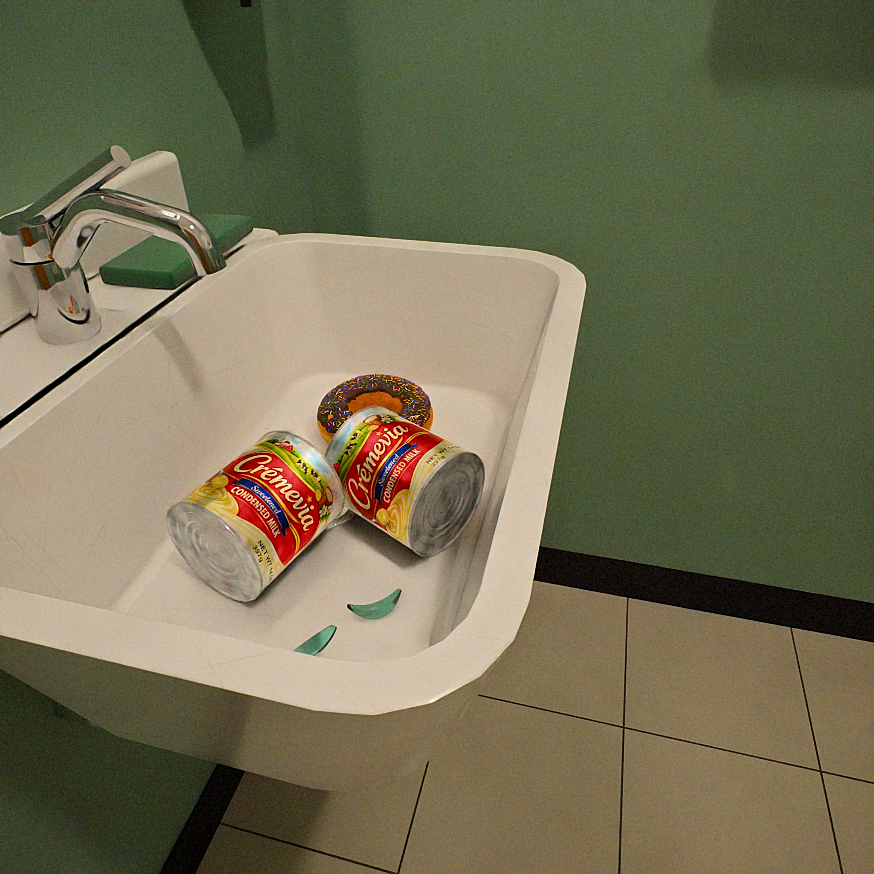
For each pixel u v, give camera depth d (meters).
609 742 1.102
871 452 1.036
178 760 0.873
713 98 0.819
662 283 0.966
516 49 0.842
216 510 0.408
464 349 0.648
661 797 1.030
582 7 0.800
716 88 0.813
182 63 0.690
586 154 0.892
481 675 0.260
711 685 1.184
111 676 0.284
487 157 0.927
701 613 1.312
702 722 1.128
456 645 0.268
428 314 0.644
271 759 0.332
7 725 0.584
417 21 0.852
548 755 1.086
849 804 1.018
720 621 1.296
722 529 1.193
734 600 1.277
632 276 0.971
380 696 0.250
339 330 0.673
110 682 0.292
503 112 0.888
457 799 1.032
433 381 0.668
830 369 0.977
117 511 0.457
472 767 1.072
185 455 0.524
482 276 0.617
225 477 0.433
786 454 1.075
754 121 0.822
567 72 0.843
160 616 0.443
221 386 0.570
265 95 0.857
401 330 0.657
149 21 0.635
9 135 0.506
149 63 0.643
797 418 1.034
